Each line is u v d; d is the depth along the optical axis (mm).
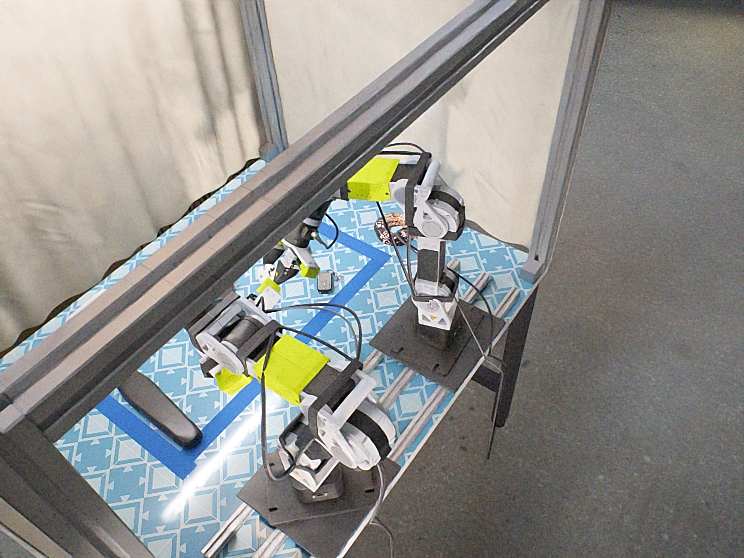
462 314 1218
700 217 2553
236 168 1706
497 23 678
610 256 2432
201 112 1508
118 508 1106
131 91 1330
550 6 1070
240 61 1545
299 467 965
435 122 1385
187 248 463
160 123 1430
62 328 414
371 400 827
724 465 1863
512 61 1181
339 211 1593
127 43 1272
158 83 1388
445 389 1215
